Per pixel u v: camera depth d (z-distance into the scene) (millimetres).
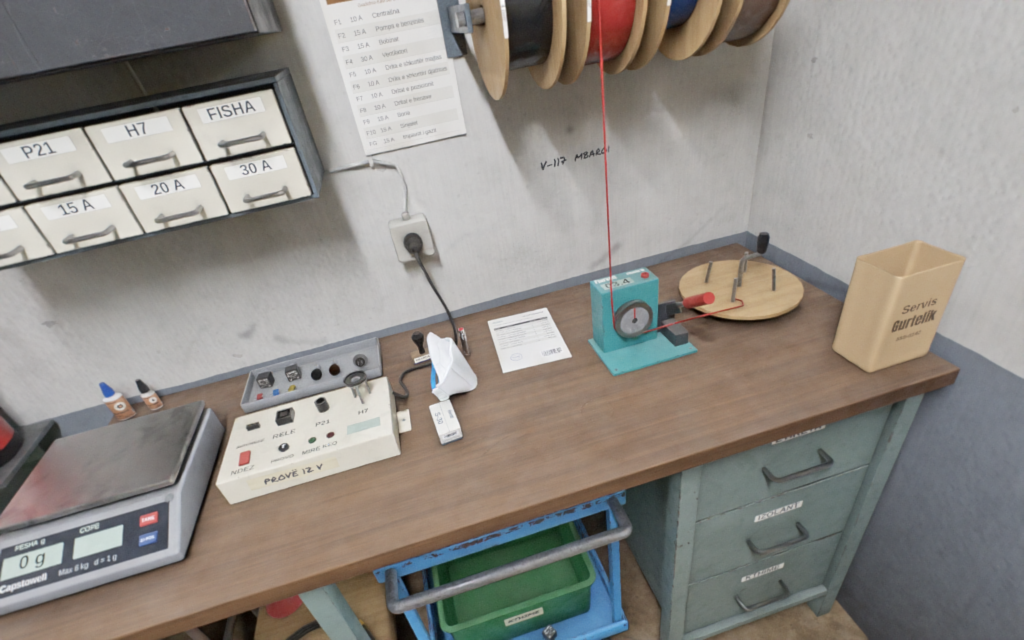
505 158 1072
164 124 724
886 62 857
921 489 1017
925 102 813
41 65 597
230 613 714
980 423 865
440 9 896
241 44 859
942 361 861
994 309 796
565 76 857
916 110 830
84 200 750
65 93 836
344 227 1065
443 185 1070
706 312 1046
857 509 1096
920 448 994
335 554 736
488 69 849
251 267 1062
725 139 1174
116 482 800
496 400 962
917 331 838
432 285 989
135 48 610
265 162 782
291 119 774
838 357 910
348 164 991
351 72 916
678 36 873
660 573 1249
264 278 1081
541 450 839
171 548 752
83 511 789
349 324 1187
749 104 1143
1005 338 792
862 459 1007
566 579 1396
